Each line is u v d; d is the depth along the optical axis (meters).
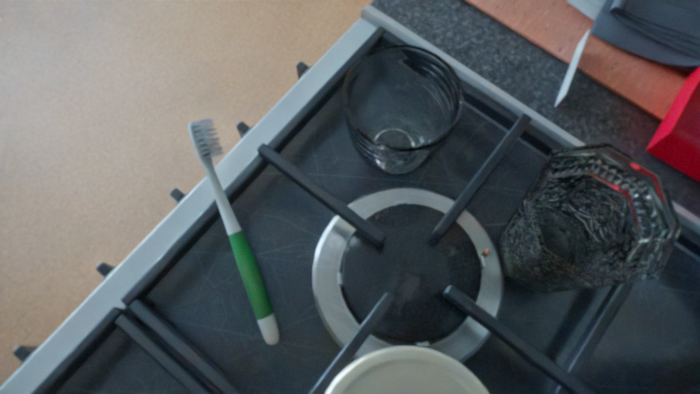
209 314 0.354
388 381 0.219
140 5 1.535
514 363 0.347
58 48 1.476
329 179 0.391
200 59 1.473
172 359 0.312
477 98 0.380
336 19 1.532
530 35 0.419
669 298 0.365
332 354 0.346
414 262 0.344
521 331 0.354
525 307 0.360
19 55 1.465
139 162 1.358
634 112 0.400
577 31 0.421
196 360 0.312
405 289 0.338
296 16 1.533
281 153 0.397
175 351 0.345
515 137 0.360
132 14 1.523
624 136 0.392
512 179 0.394
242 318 0.353
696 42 0.393
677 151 0.364
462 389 0.218
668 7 0.400
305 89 0.410
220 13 1.531
